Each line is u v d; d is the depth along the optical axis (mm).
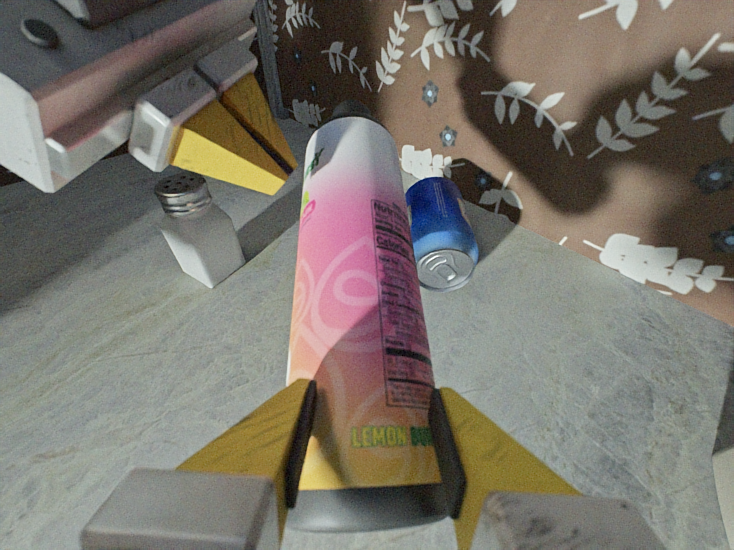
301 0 467
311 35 486
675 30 225
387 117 455
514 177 362
